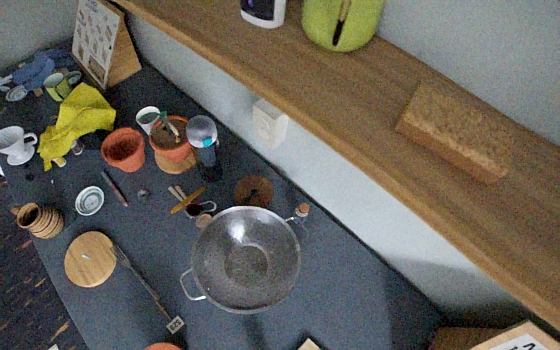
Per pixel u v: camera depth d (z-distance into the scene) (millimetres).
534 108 252
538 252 192
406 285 662
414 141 244
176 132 704
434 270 575
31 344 1223
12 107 959
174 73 982
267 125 631
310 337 599
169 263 680
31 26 1139
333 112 261
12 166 812
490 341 411
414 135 239
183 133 770
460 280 522
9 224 1556
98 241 682
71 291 623
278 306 636
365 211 647
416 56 322
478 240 197
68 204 750
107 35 906
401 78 296
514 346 391
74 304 607
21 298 1333
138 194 759
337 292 655
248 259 675
